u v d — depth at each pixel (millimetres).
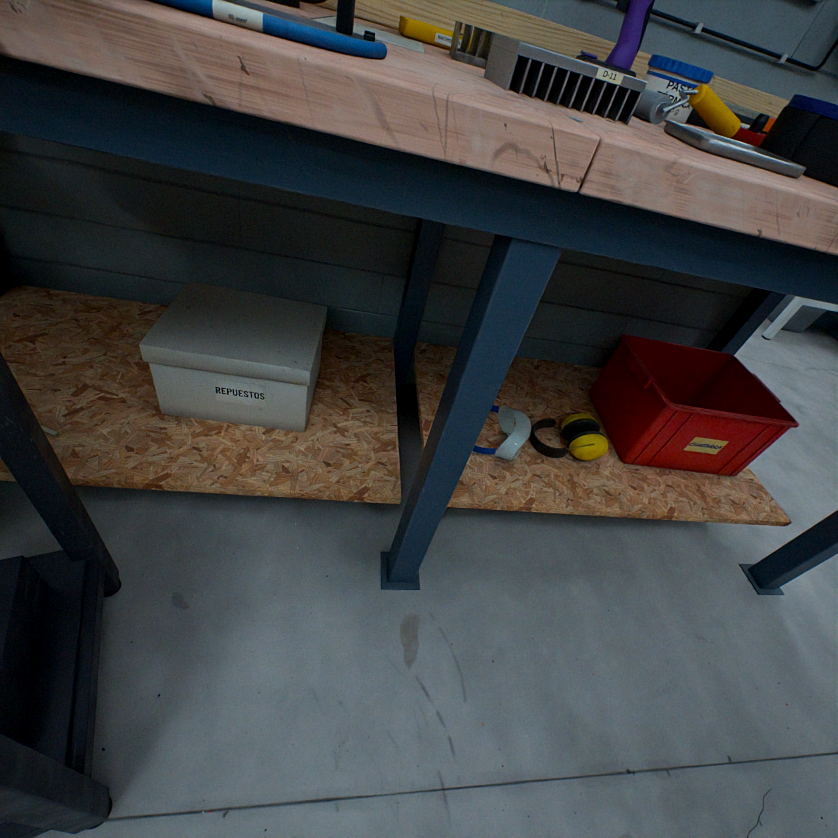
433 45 739
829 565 1329
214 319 896
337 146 371
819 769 896
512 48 435
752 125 699
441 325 1346
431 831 695
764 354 2395
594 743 837
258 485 850
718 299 1366
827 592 1249
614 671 946
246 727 737
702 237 457
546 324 1376
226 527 983
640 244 456
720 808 807
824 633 1144
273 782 695
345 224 1109
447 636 920
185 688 756
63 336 1019
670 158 368
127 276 1157
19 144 937
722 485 1174
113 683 739
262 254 1145
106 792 619
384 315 1305
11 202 1012
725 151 460
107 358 1001
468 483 976
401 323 1223
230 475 852
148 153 363
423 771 748
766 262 484
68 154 956
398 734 777
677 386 1346
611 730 860
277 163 376
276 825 661
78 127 347
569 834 731
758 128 695
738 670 1013
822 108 505
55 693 598
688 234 453
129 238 1089
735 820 798
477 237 1162
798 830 809
